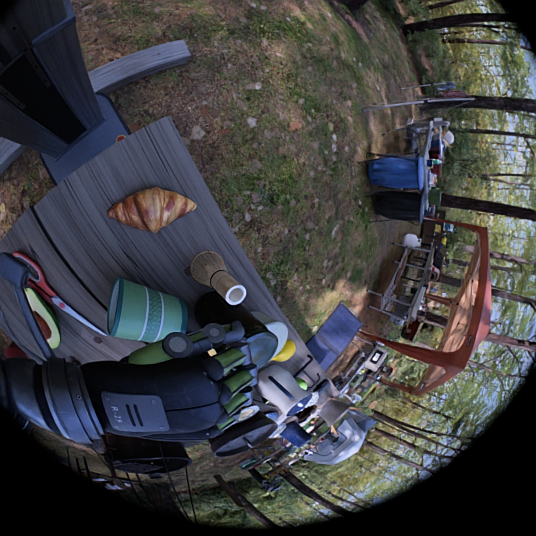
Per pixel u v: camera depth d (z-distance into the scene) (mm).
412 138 2996
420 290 2060
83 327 213
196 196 320
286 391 341
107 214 225
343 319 2081
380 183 1992
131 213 235
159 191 263
